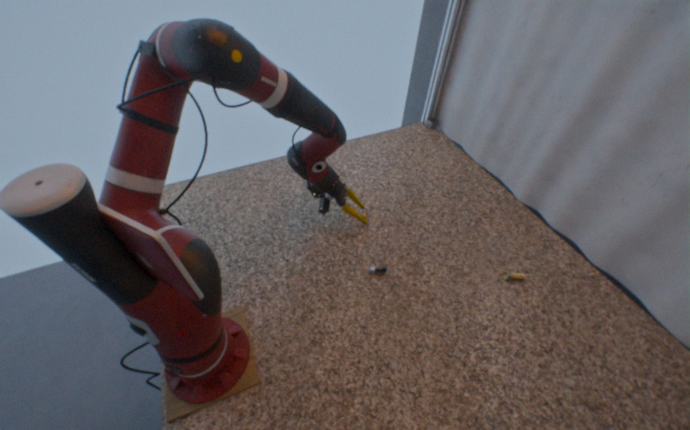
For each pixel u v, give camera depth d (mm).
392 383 761
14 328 1572
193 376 687
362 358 800
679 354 803
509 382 761
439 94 1415
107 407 1338
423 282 946
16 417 1316
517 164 1156
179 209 1155
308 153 877
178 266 398
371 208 1154
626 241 883
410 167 1312
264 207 1160
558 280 949
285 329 851
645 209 818
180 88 637
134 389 1384
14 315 1618
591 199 945
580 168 949
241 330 831
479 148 1294
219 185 1242
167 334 559
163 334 554
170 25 551
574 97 898
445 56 1292
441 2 1423
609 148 856
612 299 906
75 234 357
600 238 951
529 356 801
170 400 731
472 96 1263
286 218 1123
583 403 730
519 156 1139
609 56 791
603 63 808
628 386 754
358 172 1292
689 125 702
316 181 944
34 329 1568
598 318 868
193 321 576
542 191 1093
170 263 387
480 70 1188
